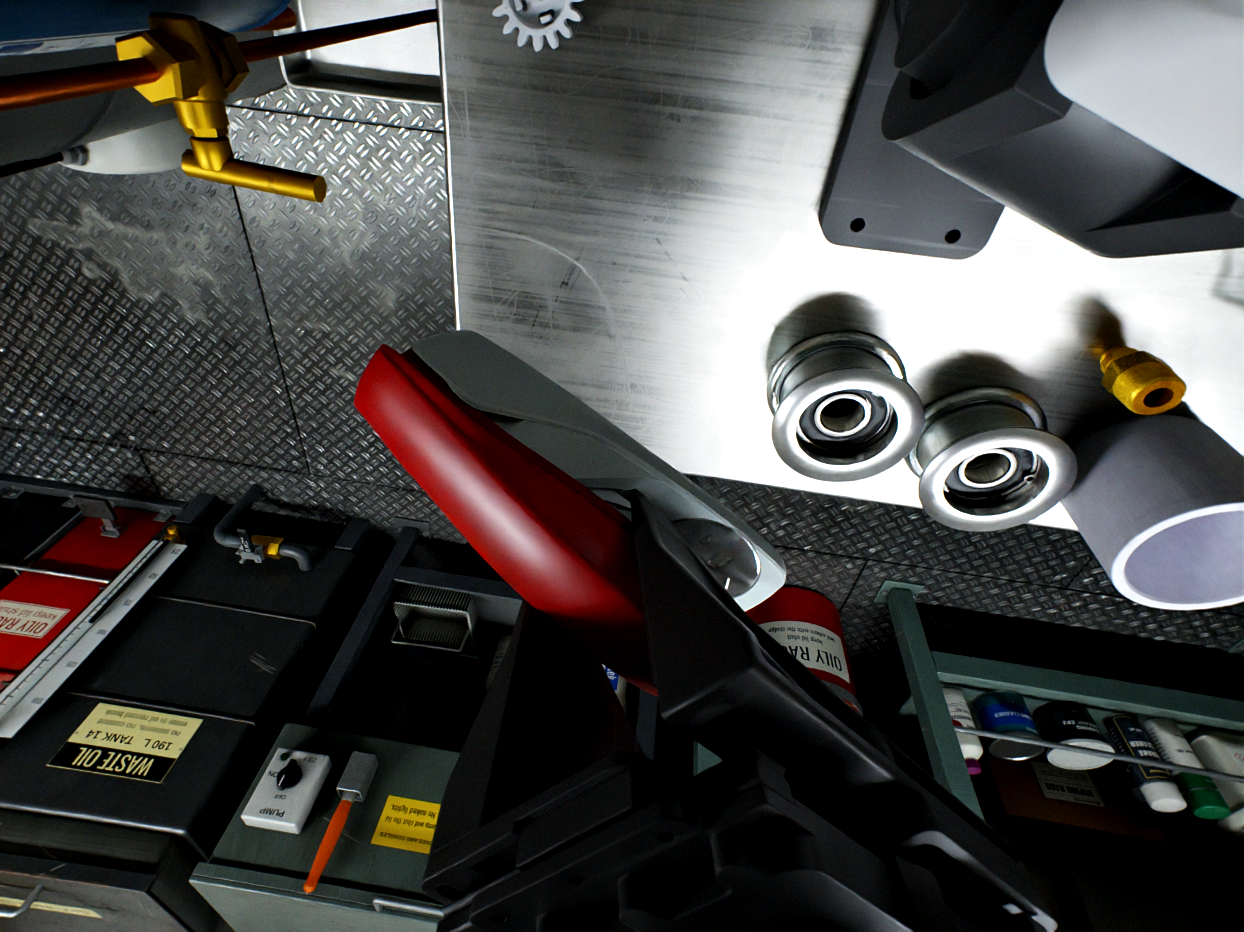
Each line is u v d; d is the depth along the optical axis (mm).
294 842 1132
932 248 280
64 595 1618
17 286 1465
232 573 1617
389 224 1253
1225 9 93
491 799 136
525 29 243
